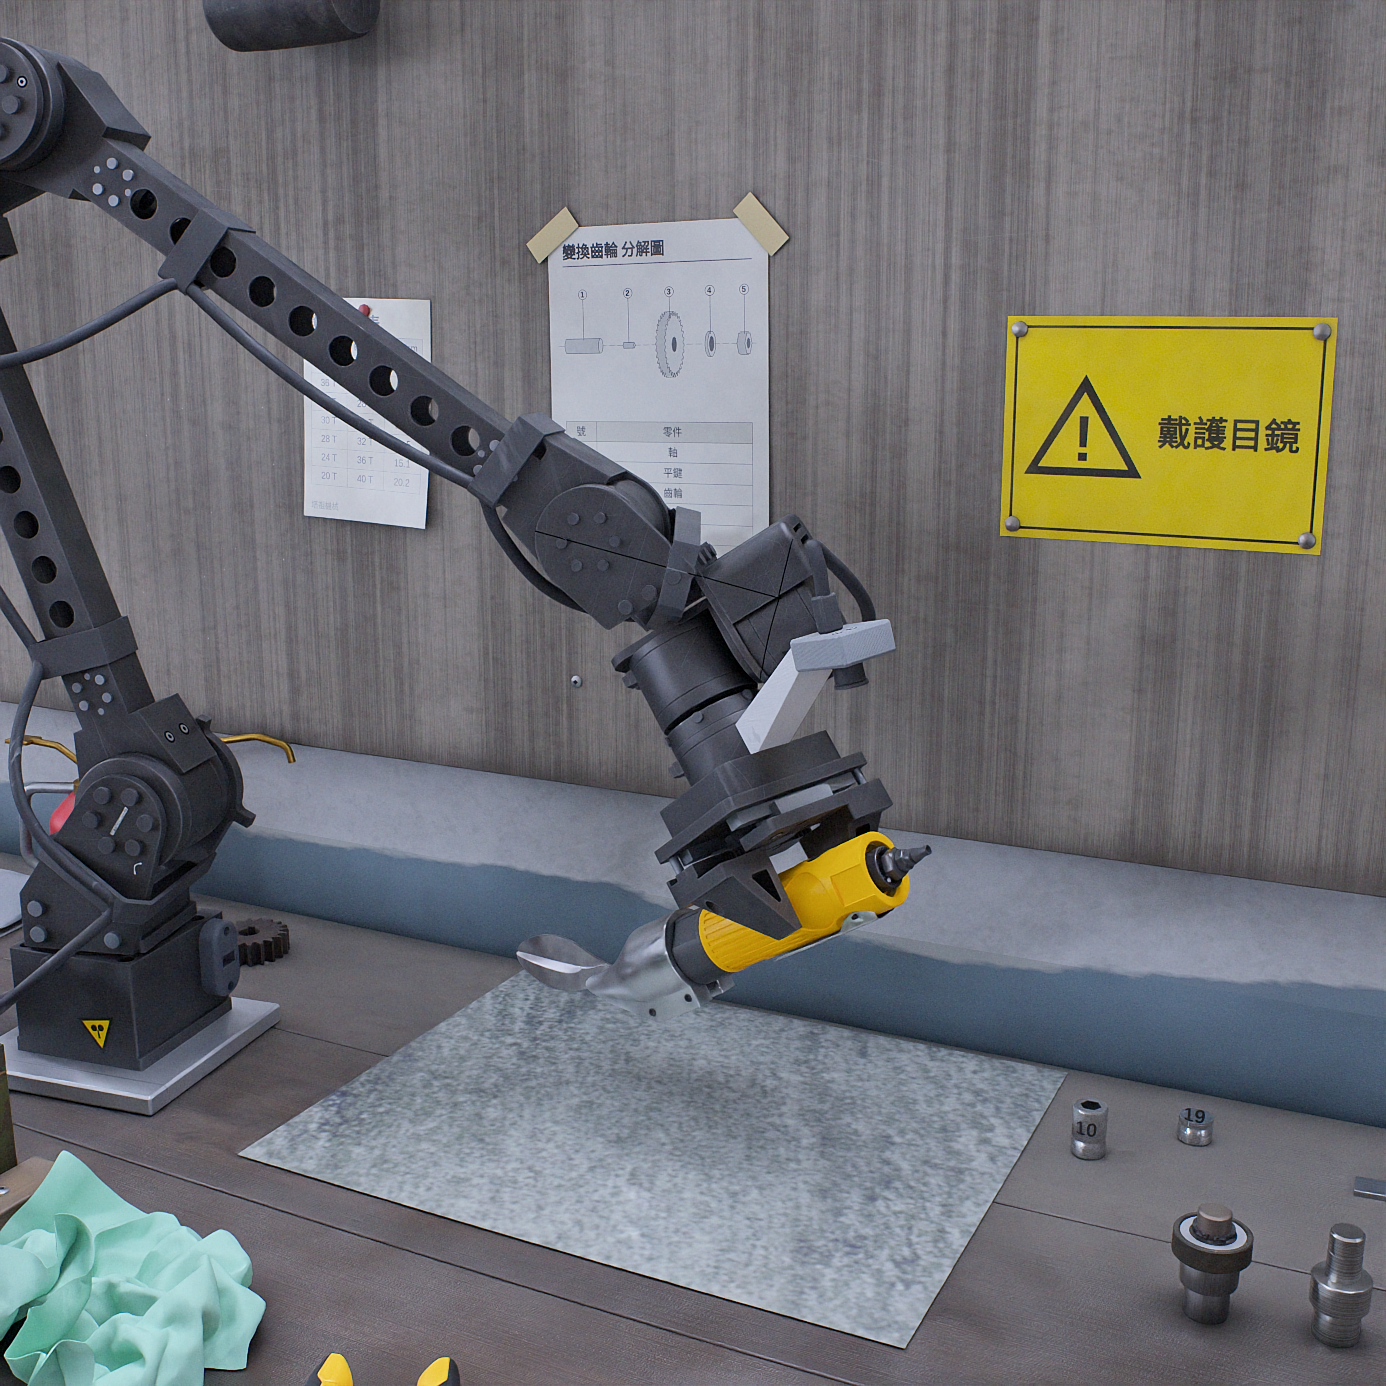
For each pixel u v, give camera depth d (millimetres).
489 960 1117
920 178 867
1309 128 775
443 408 833
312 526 1102
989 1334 694
